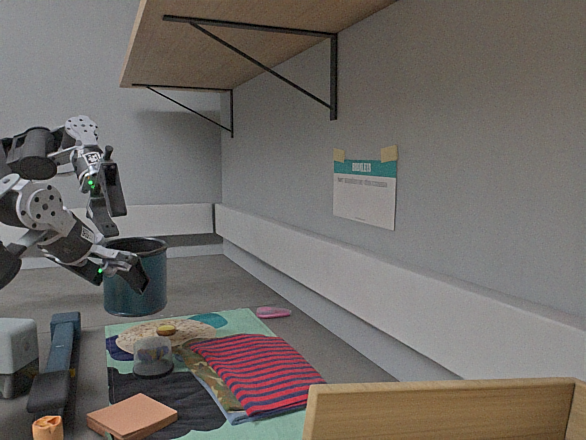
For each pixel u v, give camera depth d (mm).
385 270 648
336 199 839
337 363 748
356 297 726
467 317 506
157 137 1518
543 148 450
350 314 820
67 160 839
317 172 913
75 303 1071
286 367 696
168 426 570
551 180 444
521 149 474
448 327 535
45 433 434
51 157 827
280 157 1092
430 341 566
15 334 632
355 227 789
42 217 545
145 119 1498
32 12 1349
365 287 699
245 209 1373
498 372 470
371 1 647
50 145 850
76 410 609
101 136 1456
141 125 1496
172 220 1532
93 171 763
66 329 785
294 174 1020
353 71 769
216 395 607
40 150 822
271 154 1147
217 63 1052
